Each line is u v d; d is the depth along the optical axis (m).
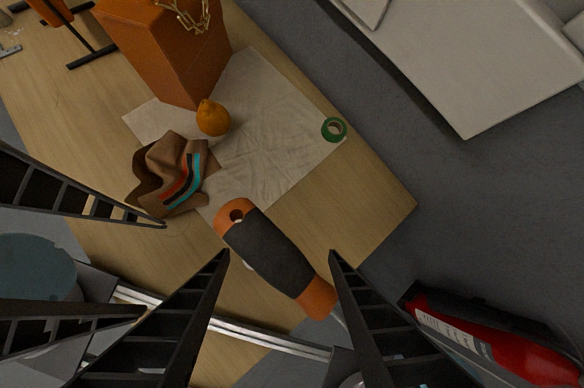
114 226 0.325
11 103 0.337
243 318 0.328
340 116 0.458
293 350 0.311
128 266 0.315
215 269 0.113
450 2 0.169
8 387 0.817
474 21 0.164
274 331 0.331
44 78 0.359
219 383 0.298
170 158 0.343
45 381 0.856
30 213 1.018
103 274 0.284
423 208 0.437
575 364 0.254
